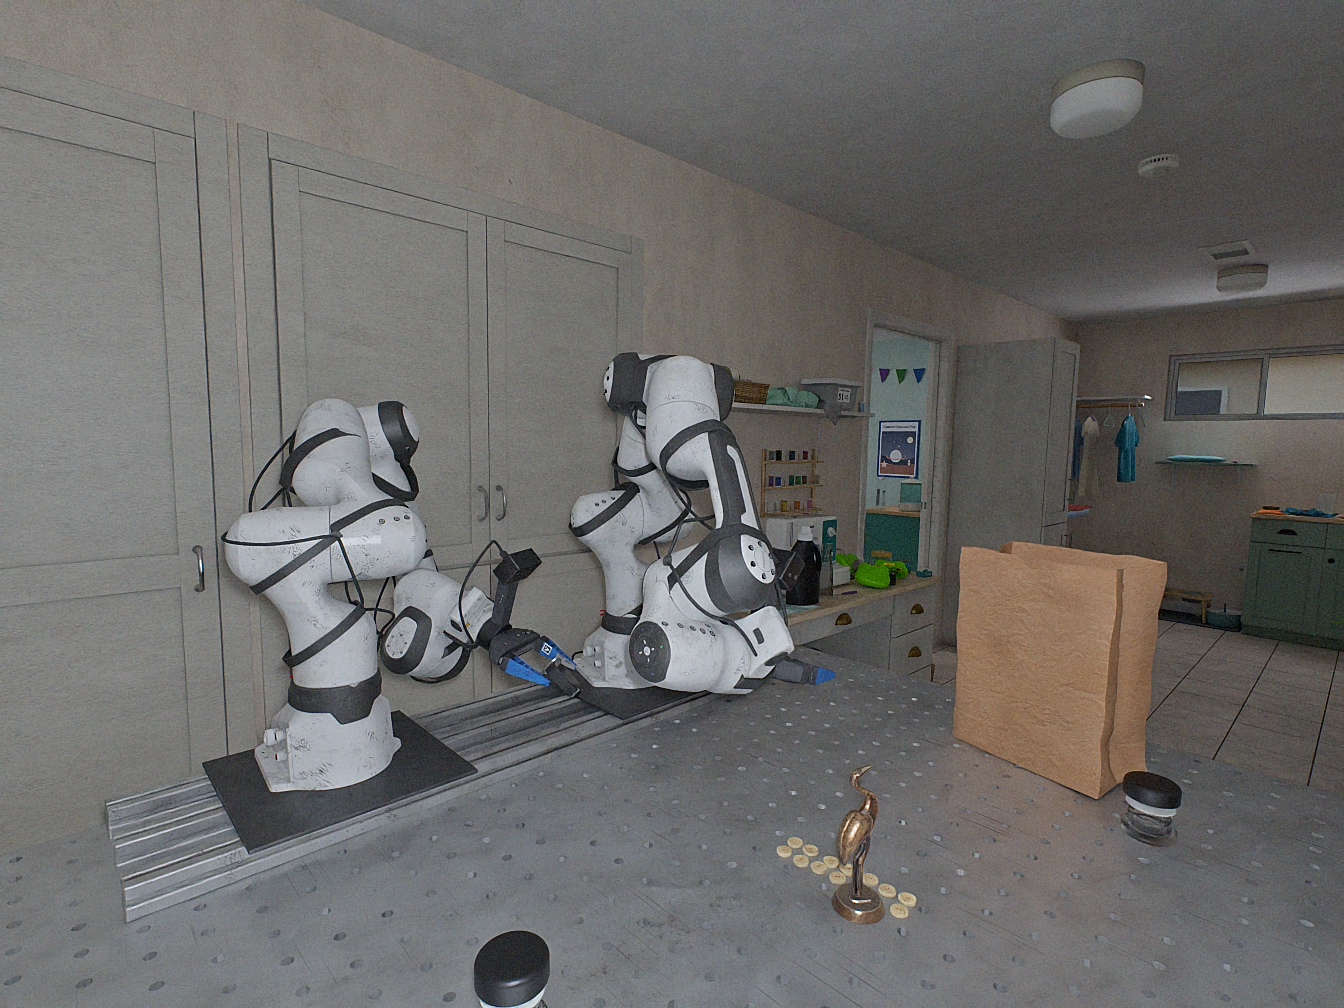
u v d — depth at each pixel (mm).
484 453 2111
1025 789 1042
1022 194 2893
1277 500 5056
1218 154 2472
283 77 1674
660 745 1173
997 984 666
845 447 3556
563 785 1035
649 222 2515
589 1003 633
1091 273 4182
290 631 924
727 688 840
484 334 2078
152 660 1581
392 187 1863
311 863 834
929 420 4385
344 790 920
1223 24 1717
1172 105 2125
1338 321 4765
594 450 2414
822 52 1867
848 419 3553
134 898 730
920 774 1089
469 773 976
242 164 1622
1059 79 1983
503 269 2103
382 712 1001
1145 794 889
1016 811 983
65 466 1448
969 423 4329
